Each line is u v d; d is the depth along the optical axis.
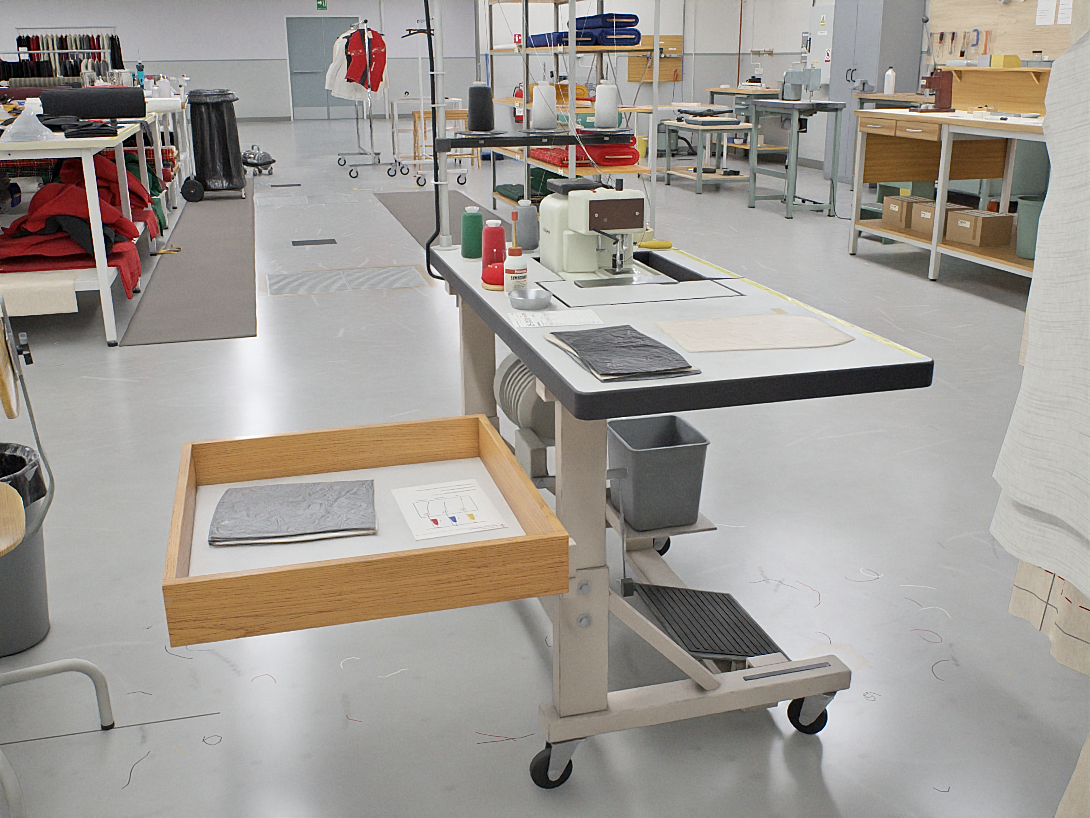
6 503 1.810
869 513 2.898
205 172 9.376
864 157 6.512
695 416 3.694
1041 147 8.215
